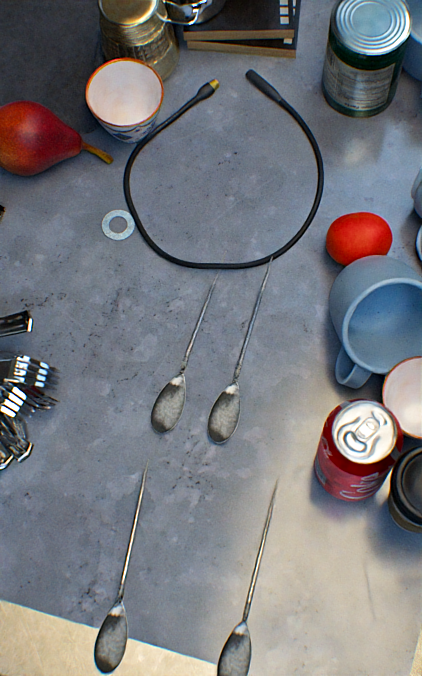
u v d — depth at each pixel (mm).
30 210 1108
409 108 1139
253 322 1057
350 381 1018
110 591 991
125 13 1071
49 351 1061
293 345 1061
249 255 1090
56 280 1084
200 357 1058
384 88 1093
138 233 1099
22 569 998
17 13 1153
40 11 1157
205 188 1113
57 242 1097
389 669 968
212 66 1157
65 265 1089
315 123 1135
